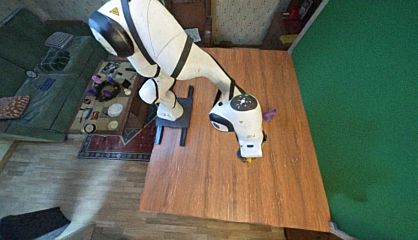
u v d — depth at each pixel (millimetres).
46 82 1741
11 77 1674
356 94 632
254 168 820
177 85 1100
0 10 1678
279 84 1078
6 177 1694
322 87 833
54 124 1677
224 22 2152
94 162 1743
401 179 465
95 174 1682
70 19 2218
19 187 1641
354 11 672
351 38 676
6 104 1493
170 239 1396
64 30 2089
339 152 693
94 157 1765
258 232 1401
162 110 854
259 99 1024
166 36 242
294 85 1070
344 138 672
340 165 682
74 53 1982
